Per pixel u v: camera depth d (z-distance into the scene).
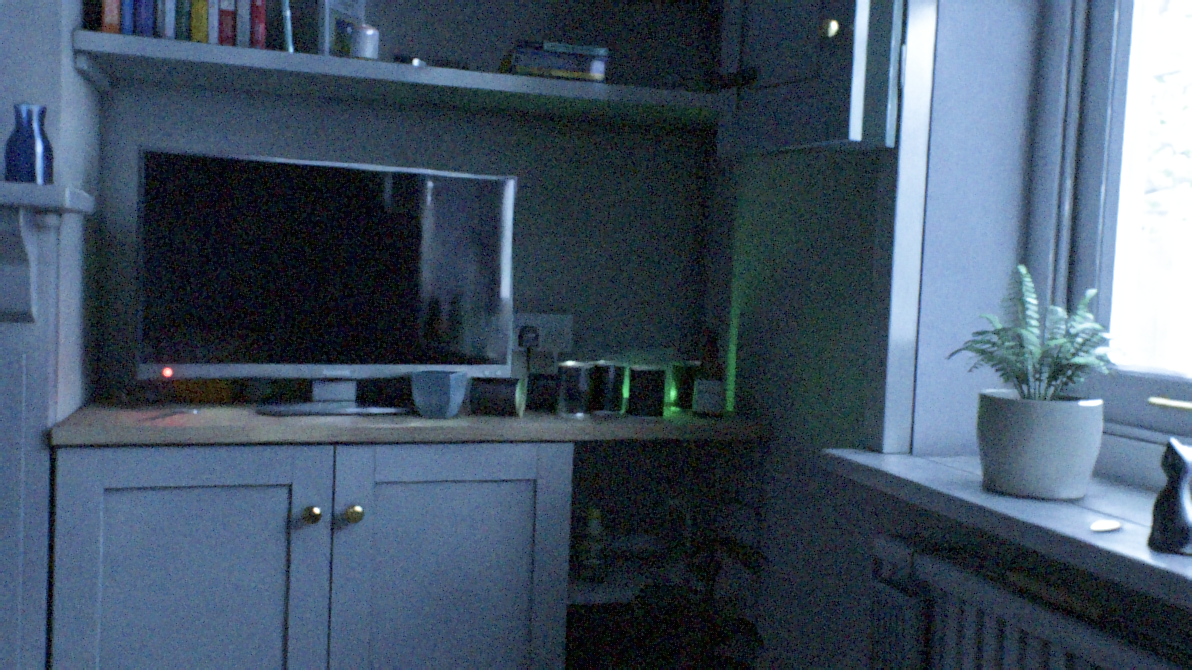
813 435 1.918
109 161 2.082
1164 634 1.152
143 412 1.903
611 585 2.111
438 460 1.906
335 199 1.990
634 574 2.196
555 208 2.348
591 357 2.394
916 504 1.381
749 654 2.133
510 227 2.128
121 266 2.100
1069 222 1.585
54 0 1.727
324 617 1.864
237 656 1.834
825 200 1.896
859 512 1.759
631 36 2.374
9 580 1.714
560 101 2.119
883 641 1.422
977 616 1.295
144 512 1.776
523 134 2.317
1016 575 1.242
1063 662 1.151
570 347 2.342
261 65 1.898
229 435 1.787
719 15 2.397
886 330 1.598
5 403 1.696
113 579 1.769
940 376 1.618
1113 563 1.054
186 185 1.888
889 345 1.594
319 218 1.981
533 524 1.973
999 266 1.636
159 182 1.871
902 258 1.590
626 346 2.270
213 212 1.908
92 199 1.746
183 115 2.116
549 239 2.348
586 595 2.040
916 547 1.446
